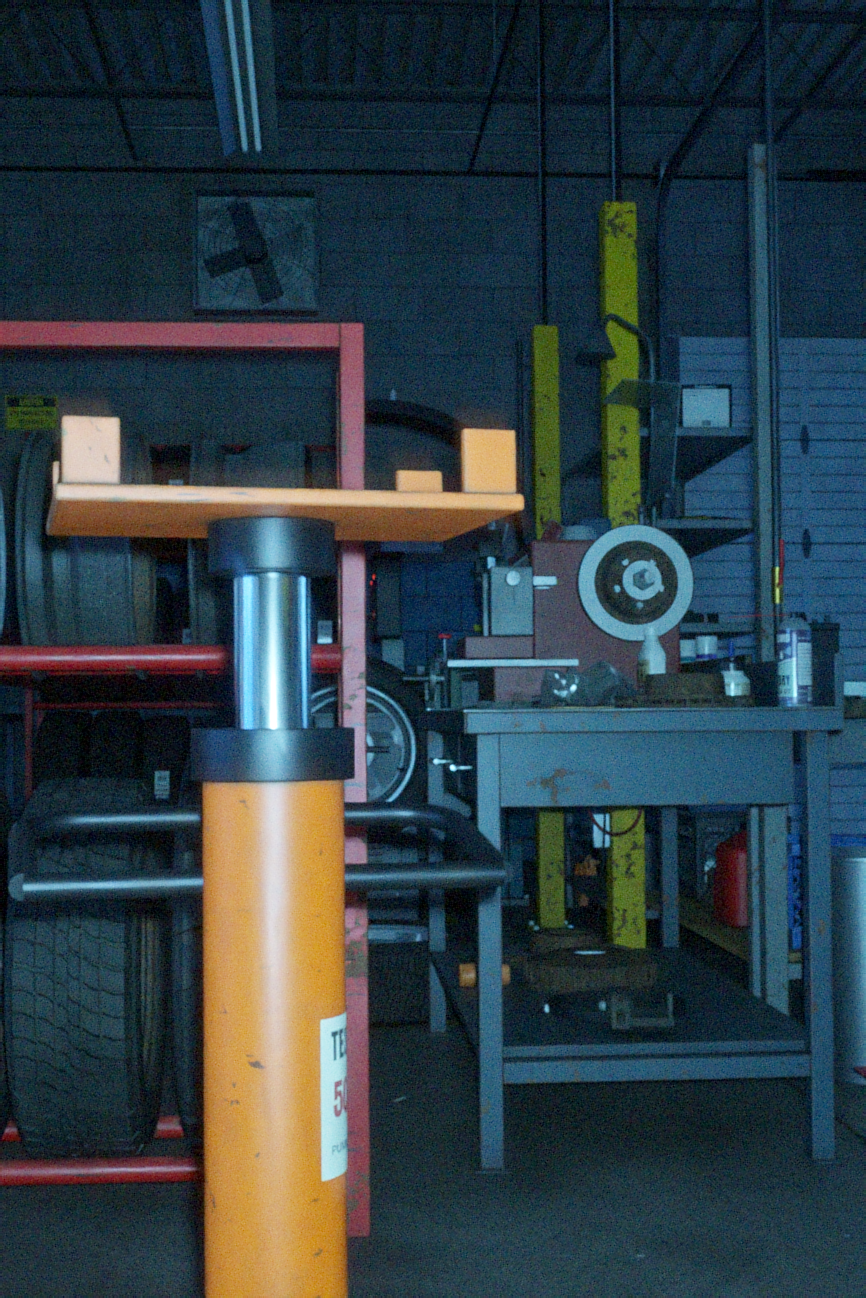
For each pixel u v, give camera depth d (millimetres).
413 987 4668
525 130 10183
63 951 2684
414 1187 3092
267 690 1313
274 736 1278
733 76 8377
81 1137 2772
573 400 10169
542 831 6783
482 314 10151
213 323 2837
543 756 3301
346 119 10139
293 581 1322
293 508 1252
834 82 10218
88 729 9378
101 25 9211
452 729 3448
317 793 1299
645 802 3311
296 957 1285
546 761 3301
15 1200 3025
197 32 9328
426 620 10064
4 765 9871
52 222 10001
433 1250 2725
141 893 1324
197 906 2676
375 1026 4669
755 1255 2684
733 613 10136
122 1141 2795
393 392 5549
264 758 1277
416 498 1252
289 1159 1277
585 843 7930
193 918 2670
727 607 10129
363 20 9165
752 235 4391
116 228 10025
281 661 1315
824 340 10227
